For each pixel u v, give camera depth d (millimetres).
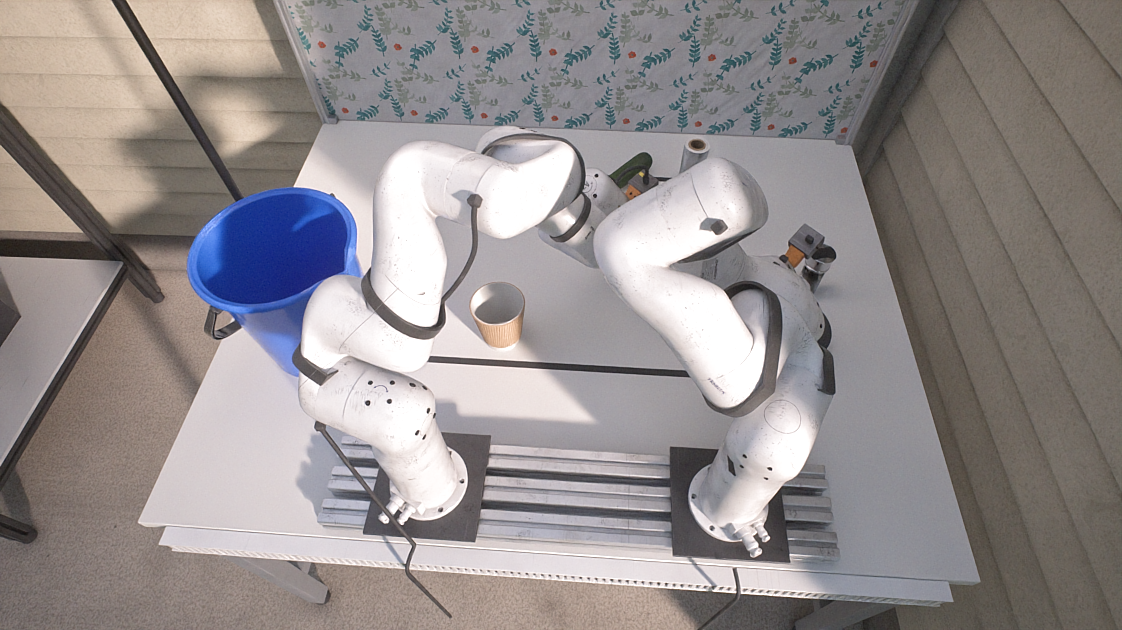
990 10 1186
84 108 1746
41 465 1905
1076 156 974
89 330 1948
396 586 1698
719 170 607
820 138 1549
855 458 1063
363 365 769
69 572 1722
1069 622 944
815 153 1521
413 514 956
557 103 1519
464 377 1161
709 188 604
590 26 1348
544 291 1277
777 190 1446
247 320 983
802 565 962
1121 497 870
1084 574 927
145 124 1778
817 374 750
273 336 1020
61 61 1614
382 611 1662
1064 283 988
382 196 665
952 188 1303
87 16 1508
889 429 1094
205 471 1056
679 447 1028
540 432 1095
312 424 1107
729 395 678
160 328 2202
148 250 2260
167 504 1023
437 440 842
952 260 1298
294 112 1726
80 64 1618
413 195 683
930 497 1023
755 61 1389
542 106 1529
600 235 669
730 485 820
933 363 1345
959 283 1270
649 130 1566
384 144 1550
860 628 1630
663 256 652
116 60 1605
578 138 1558
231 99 1691
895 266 1545
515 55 1419
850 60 1370
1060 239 1004
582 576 959
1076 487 943
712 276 789
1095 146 928
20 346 1868
